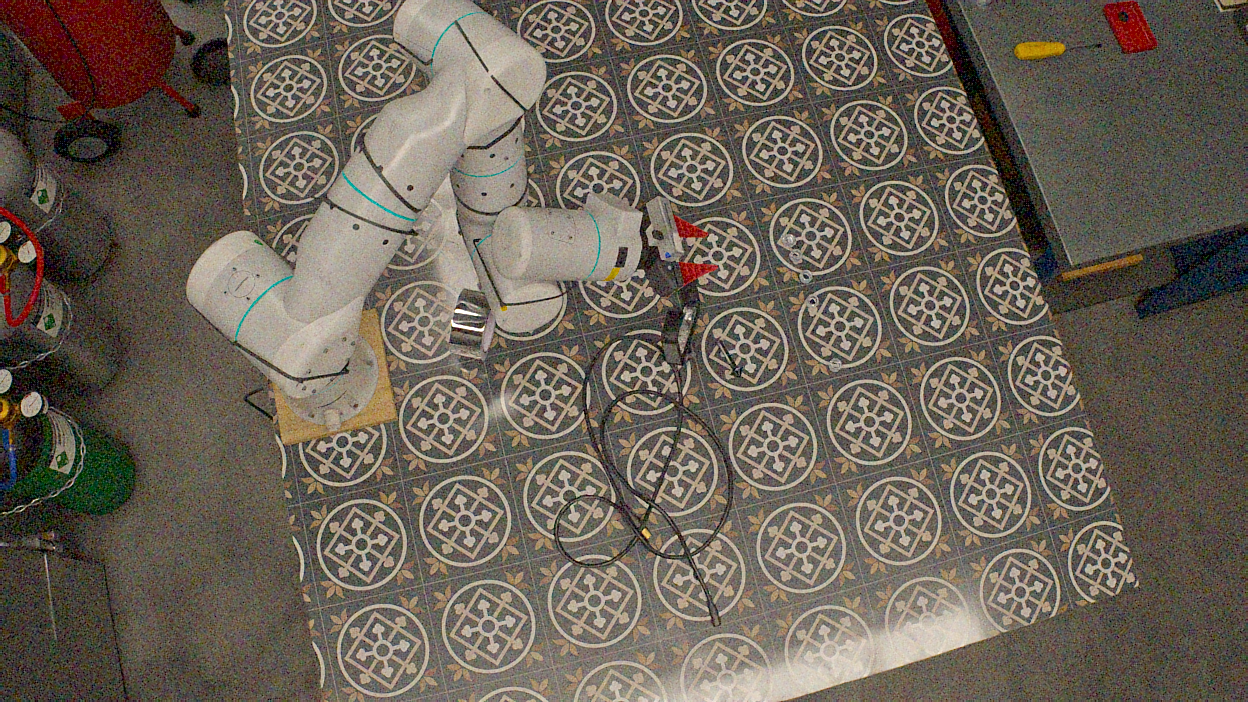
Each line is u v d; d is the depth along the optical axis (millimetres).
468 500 1505
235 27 1719
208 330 2491
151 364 2460
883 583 1494
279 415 1511
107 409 2423
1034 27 1770
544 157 1666
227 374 2462
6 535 2007
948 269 1640
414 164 1069
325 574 1465
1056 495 1542
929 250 1648
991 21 1768
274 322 1112
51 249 2305
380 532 1486
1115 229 1660
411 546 1482
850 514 1522
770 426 1555
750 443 1546
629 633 1460
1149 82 1752
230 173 2614
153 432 2412
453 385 1553
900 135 1707
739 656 1457
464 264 1608
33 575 1927
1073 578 1505
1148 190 1685
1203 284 2360
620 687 1438
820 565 1498
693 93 1711
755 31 1753
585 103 1697
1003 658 2343
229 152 2631
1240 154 1720
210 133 2646
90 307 2495
